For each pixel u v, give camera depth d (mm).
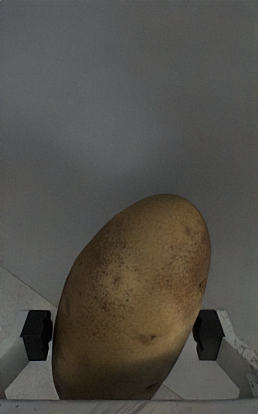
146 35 129
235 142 135
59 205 268
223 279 197
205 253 109
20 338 124
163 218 105
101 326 111
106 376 117
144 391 127
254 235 160
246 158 136
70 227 281
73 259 322
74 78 168
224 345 124
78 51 155
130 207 117
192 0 111
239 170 142
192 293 110
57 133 207
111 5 130
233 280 192
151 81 141
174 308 108
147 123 157
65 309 127
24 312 136
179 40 122
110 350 112
